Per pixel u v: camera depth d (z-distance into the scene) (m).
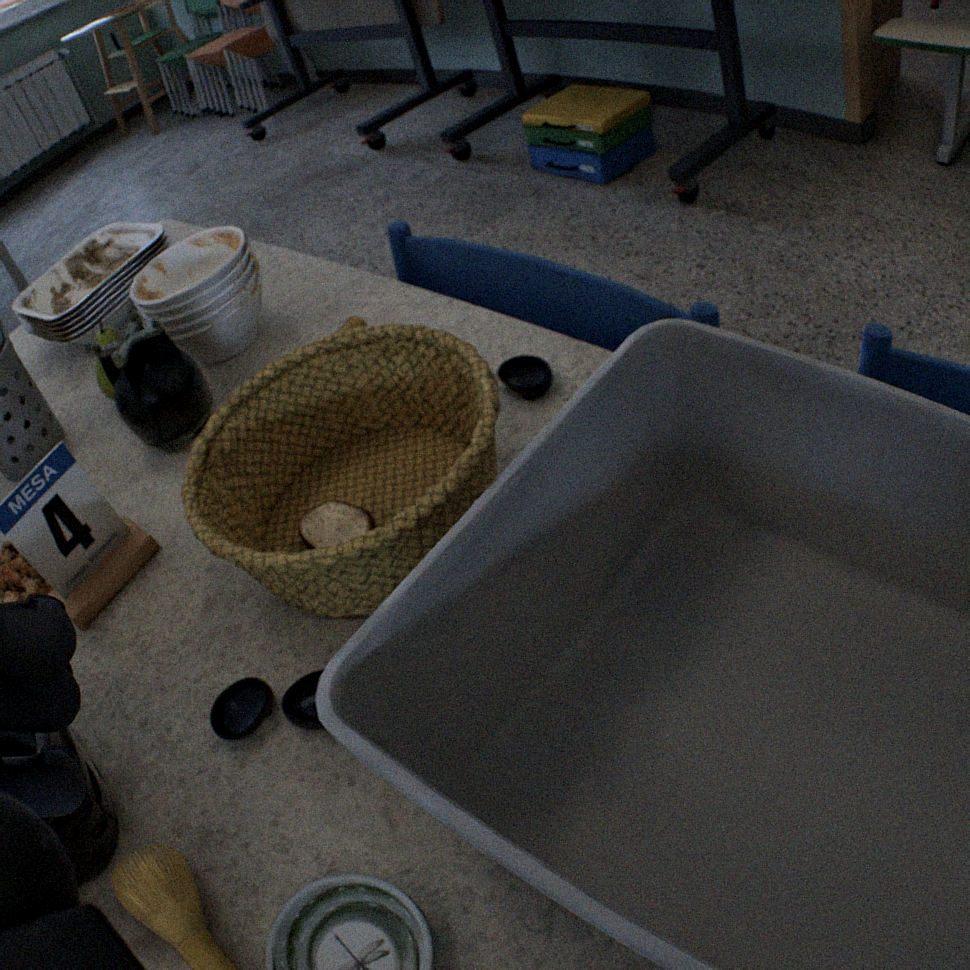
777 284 1.695
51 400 0.859
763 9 1.953
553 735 0.445
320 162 2.838
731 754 0.410
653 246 1.900
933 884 0.326
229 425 0.580
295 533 0.597
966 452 0.354
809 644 0.440
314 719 0.485
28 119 4.002
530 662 0.455
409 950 0.370
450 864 0.410
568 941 0.366
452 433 0.620
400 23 2.630
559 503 0.429
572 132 2.098
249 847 0.440
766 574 0.479
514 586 0.421
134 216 3.071
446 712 0.410
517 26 2.281
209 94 3.560
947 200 1.805
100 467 0.734
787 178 2.012
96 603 0.593
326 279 0.856
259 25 3.640
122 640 0.575
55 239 3.262
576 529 0.449
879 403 0.378
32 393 0.737
